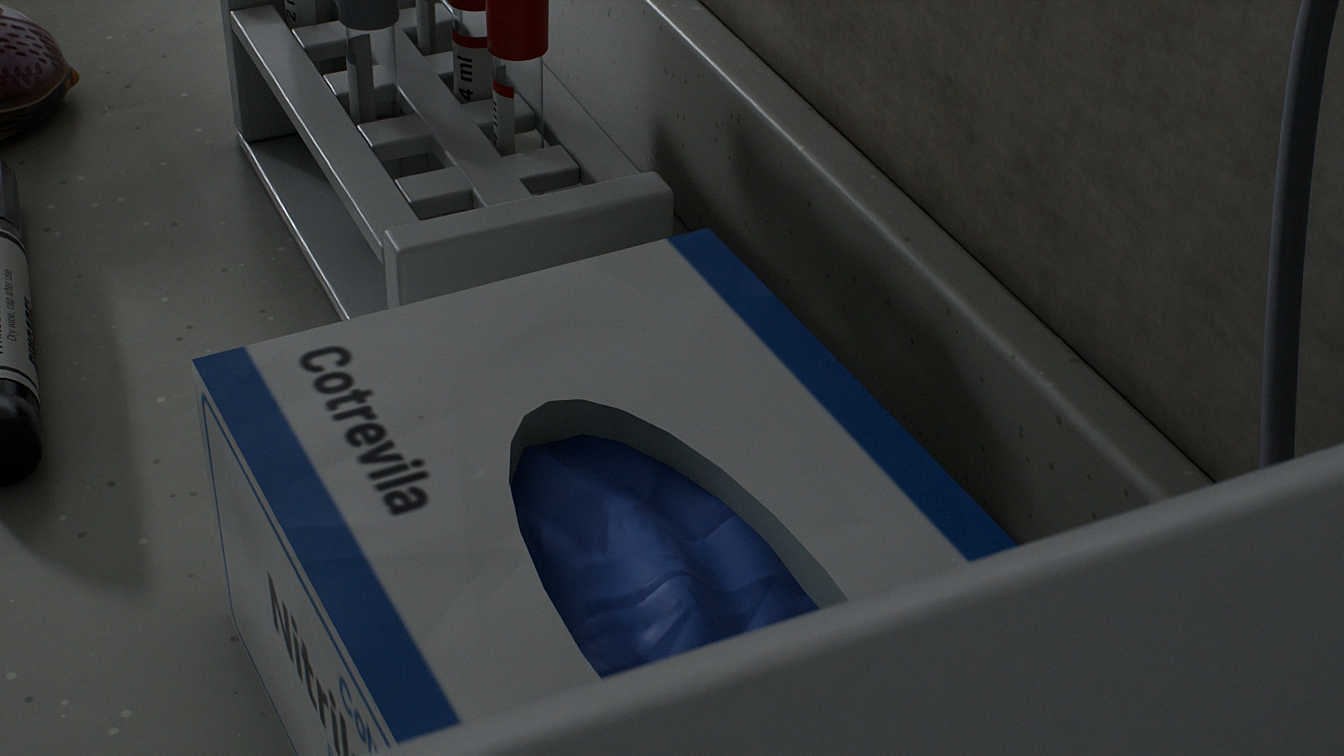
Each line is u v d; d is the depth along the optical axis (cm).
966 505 36.3
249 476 36.7
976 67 43.7
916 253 45.2
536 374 39.3
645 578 35.2
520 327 40.6
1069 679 11.1
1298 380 36.2
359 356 39.6
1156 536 12.2
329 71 58.9
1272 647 11.3
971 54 43.8
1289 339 31.8
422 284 46.1
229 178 58.5
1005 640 11.3
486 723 10.9
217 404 38.2
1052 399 41.0
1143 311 40.1
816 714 10.8
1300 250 31.4
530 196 48.6
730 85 51.8
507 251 46.6
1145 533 12.2
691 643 33.7
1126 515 12.5
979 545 35.4
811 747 10.6
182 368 50.7
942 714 10.8
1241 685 11.1
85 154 59.4
